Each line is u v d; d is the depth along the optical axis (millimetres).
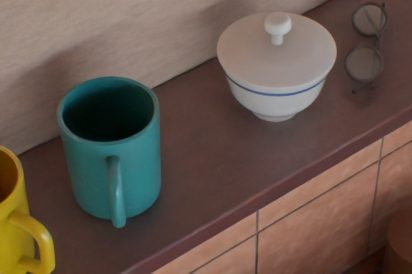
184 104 992
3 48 867
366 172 1348
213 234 900
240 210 905
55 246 872
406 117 991
